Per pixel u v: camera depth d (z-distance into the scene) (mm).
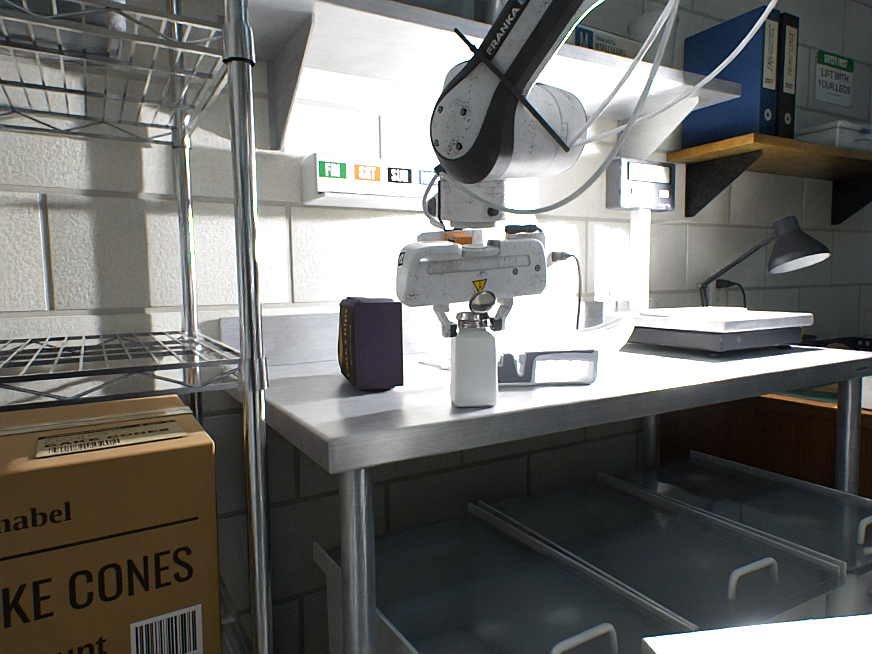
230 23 633
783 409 1443
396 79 1262
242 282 658
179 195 1052
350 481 676
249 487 677
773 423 1476
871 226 2330
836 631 482
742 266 1944
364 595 688
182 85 1041
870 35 2233
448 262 717
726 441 1588
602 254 1629
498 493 1499
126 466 652
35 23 560
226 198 1132
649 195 1470
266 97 1158
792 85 1595
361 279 1277
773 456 1481
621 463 1716
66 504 626
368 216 1276
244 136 646
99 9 583
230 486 1166
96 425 786
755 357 1187
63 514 625
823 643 466
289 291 1203
